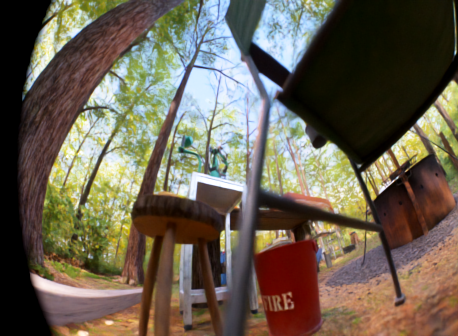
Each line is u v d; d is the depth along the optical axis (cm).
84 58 46.9
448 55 13.5
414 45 14.2
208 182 89.5
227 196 114.3
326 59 19.5
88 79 58.9
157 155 474.7
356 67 19.5
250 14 27.3
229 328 6.3
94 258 274.1
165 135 529.8
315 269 43.5
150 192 416.5
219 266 122.2
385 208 101.1
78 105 55.3
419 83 19.4
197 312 79.4
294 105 24.3
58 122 31.9
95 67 63.6
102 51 67.0
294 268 39.8
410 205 76.9
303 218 15.5
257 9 24.8
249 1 26.5
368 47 16.8
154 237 37.9
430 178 67.1
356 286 58.0
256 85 26.0
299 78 20.9
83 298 17.4
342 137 34.7
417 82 19.3
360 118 28.6
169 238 27.3
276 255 41.9
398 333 14.0
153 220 28.0
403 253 61.7
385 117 27.8
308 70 21.2
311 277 40.4
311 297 37.5
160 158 489.0
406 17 11.5
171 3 181.6
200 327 50.5
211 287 37.8
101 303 28.6
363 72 19.9
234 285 7.8
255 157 14.7
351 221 21.1
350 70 20.2
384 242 31.5
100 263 294.6
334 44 17.6
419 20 10.8
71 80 38.3
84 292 21.3
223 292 64.3
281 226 213.6
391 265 28.2
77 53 38.0
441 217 53.9
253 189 12.2
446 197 55.0
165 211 27.2
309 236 210.6
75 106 50.6
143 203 25.9
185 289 53.9
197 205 32.5
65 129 42.7
